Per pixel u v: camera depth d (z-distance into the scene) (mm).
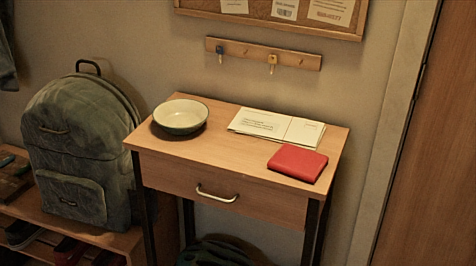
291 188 956
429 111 1055
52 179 1267
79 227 1377
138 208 1333
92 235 1351
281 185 962
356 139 1163
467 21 924
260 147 1064
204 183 1059
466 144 1064
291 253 1481
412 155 1132
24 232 1542
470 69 971
